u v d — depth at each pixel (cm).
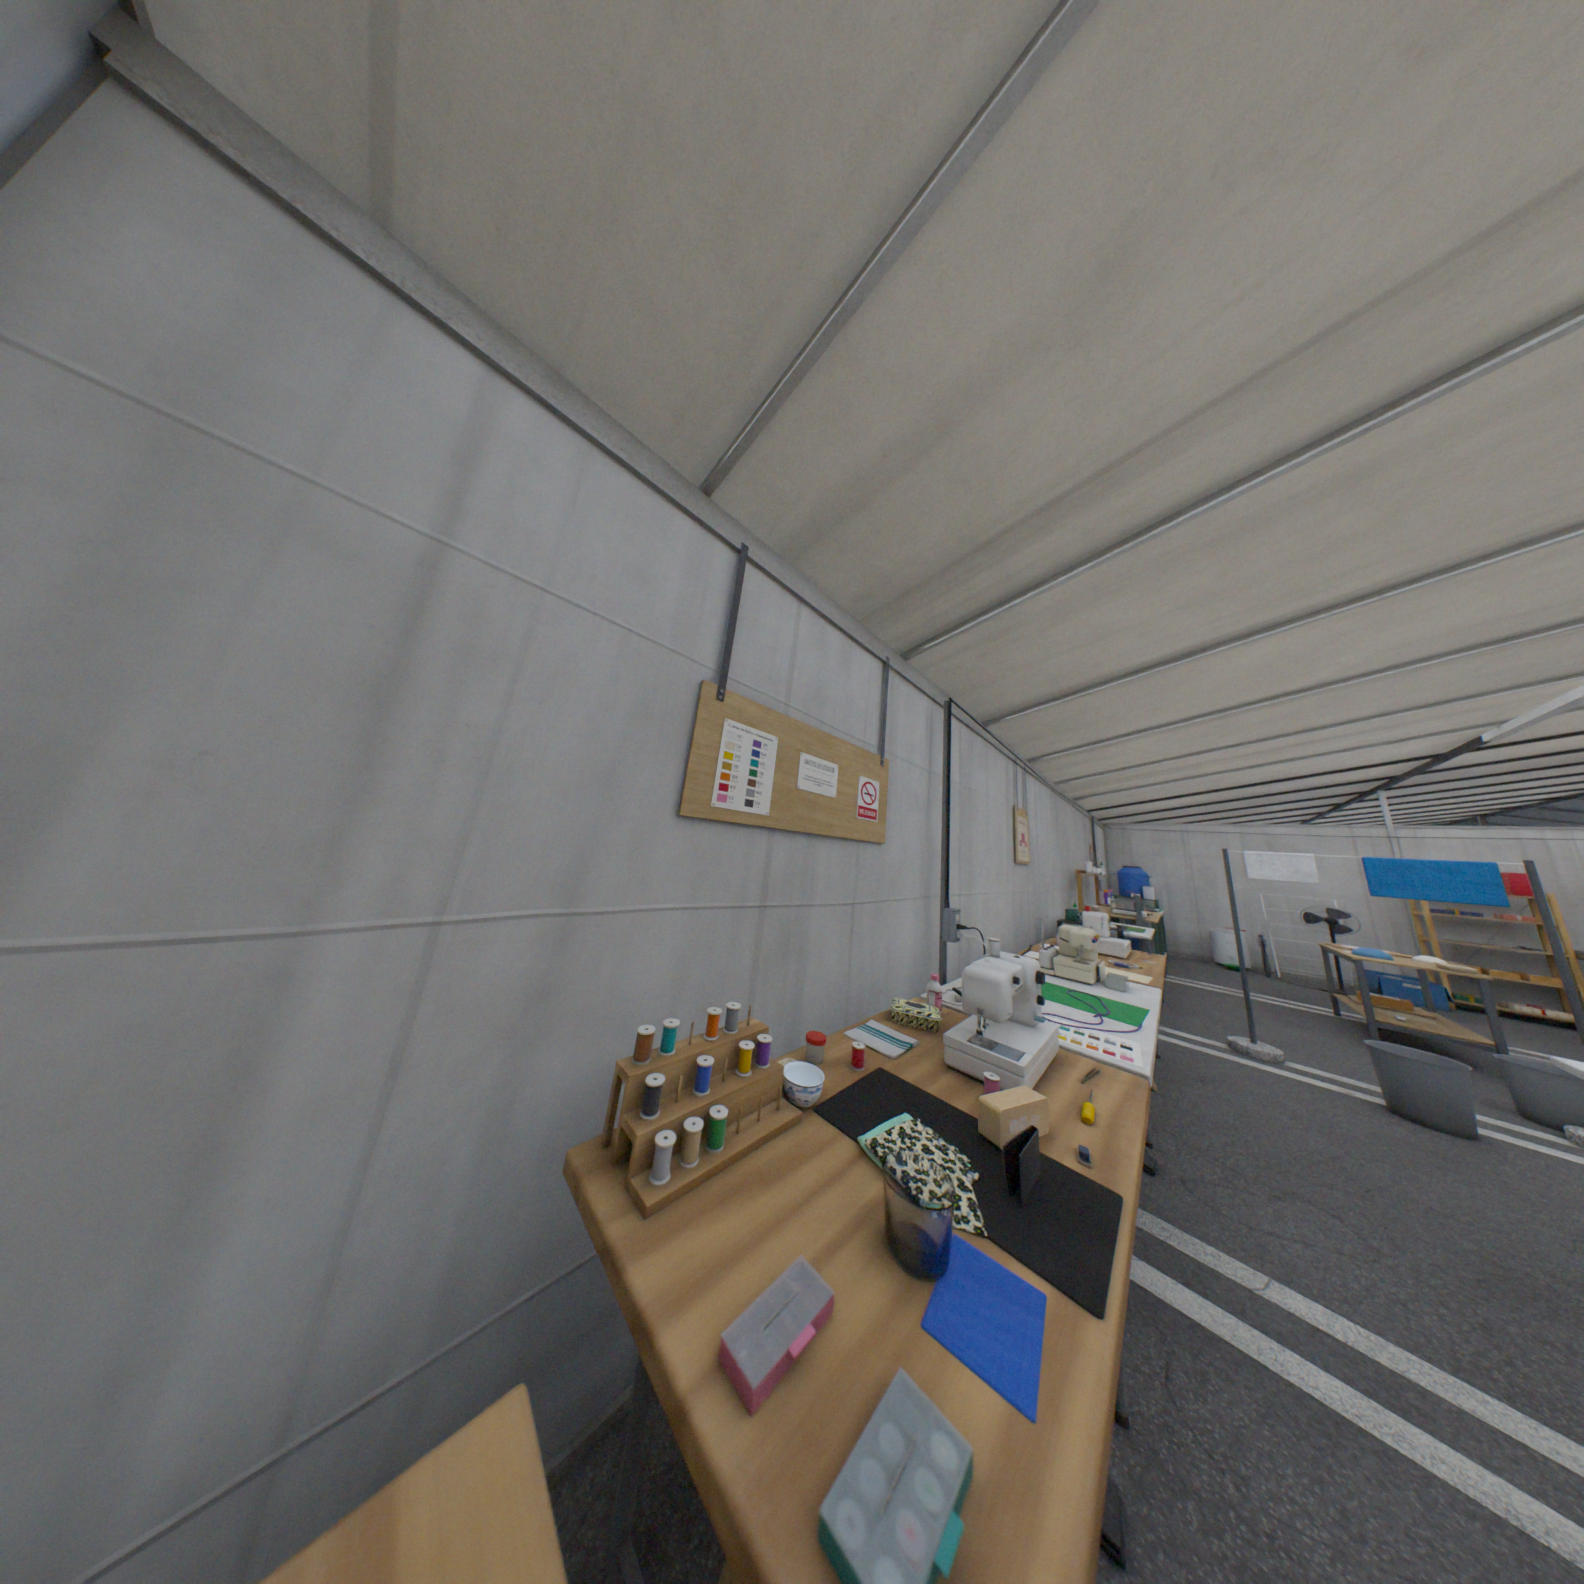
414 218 64.3
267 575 52.0
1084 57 55.4
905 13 52.0
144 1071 43.0
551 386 79.6
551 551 77.6
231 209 52.5
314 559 55.1
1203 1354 89.9
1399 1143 175.4
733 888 102.4
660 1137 54.3
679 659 96.6
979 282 75.0
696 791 95.0
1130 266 73.3
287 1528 47.0
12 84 41.6
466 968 63.1
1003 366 86.5
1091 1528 28.8
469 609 67.4
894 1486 28.5
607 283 72.4
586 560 82.4
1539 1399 87.0
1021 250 71.5
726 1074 69.9
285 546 53.3
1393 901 479.1
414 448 63.9
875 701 162.9
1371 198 67.0
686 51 53.1
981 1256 47.7
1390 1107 201.1
